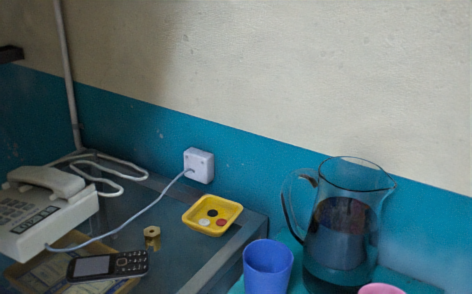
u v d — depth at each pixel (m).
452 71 0.586
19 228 0.696
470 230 0.652
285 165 0.793
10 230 0.694
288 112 0.748
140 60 0.893
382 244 0.744
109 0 0.879
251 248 0.650
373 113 0.667
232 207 0.823
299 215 0.818
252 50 0.742
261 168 0.826
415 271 0.728
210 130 0.860
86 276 0.653
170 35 0.826
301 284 0.711
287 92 0.735
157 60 0.868
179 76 0.852
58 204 0.762
